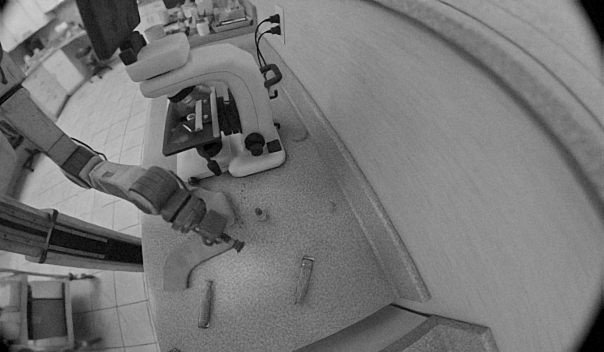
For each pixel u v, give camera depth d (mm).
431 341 224
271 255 420
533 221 106
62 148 253
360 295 372
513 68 80
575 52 53
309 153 560
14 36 1004
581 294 55
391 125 278
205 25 732
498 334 139
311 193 497
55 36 1716
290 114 642
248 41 881
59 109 2017
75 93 2302
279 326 341
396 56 212
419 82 197
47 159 1527
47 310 528
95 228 451
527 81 74
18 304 377
